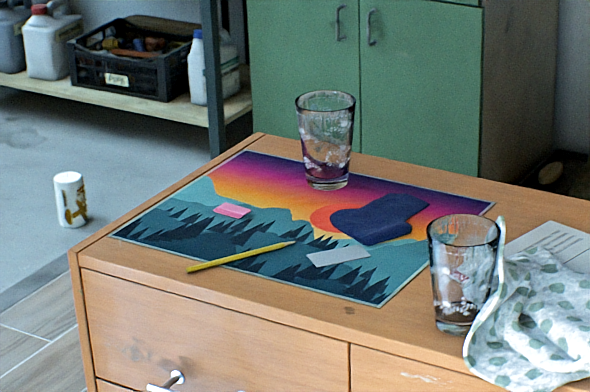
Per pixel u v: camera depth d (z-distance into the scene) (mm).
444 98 3600
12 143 4324
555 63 3973
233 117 4048
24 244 3686
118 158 4189
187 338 1685
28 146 4297
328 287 1621
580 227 1743
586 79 3969
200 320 1658
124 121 4459
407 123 3696
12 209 3886
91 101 4210
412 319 1550
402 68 3627
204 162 4142
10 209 3886
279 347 1609
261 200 1841
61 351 3183
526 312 1489
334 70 3744
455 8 3462
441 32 3515
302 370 1606
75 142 4314
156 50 4263
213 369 1685
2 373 3100
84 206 3763
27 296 3428
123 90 4212
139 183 4020
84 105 4600
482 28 3451
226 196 1856
